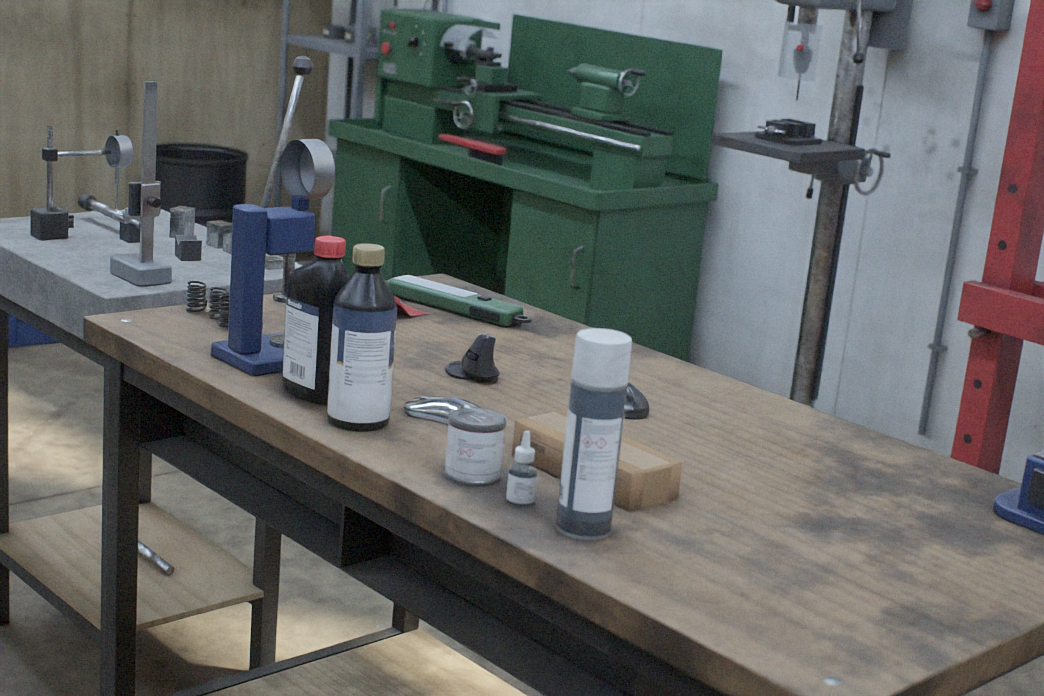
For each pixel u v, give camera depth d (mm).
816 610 1663
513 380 2360
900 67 4332
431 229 5298
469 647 1954
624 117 4745
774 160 4699
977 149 4186
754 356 4853
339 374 2060
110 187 5796
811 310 4374
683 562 1755
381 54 5360
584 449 1762
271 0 6050
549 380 2376
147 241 2784
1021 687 3493
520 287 4763
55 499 4032
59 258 2910
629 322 4708
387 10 5311
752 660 1538
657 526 1851
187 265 2944
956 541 1889
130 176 5840
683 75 4813
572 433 1768
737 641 1575
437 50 5179
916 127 4318
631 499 1884
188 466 2457
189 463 2470
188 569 3205
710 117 4754
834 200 4282
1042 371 4125
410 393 2255
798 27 4031
